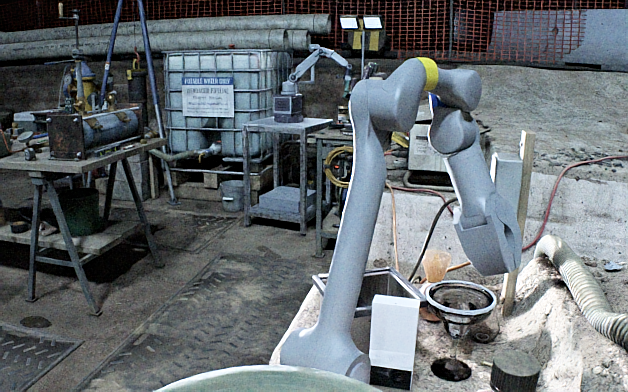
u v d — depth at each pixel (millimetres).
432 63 707
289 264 3457
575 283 804
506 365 404
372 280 1002
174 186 5018
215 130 4738
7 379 2107
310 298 1107
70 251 2654
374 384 805
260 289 3084
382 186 652
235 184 4757
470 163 811
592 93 3925
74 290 3022
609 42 6141
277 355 895
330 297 651
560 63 6639
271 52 4976
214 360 2344
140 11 4638
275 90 5043
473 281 1878
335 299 647
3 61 8176
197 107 4693
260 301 2932
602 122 2747
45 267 3342
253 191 4809
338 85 6089
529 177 934
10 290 2985
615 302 752
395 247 1776
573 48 6555
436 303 776
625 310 727
